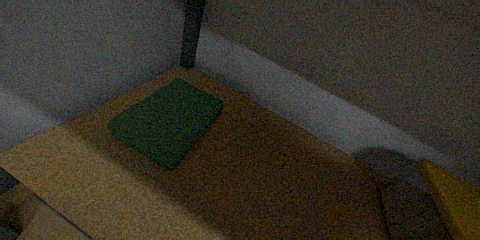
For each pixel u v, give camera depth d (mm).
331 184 490
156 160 373
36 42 302
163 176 362
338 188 488
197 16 537
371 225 438
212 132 485
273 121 606
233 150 465
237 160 447
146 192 332
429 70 426
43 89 348
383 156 592
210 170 404
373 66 468
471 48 378
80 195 297
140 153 380
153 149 354
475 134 455
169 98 468
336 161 564
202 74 669
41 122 376
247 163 450
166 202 331
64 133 359
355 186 514
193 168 395
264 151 497
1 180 297
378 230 435
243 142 496
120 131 360
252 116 589
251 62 608
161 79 573
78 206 287
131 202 313
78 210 283
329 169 529
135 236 283
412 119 497
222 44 618
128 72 516
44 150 327
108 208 297
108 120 411
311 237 371
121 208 303
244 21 545
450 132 476
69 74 376
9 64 287
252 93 676
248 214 363
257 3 503
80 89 414
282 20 500
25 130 357
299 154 533
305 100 601
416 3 376
